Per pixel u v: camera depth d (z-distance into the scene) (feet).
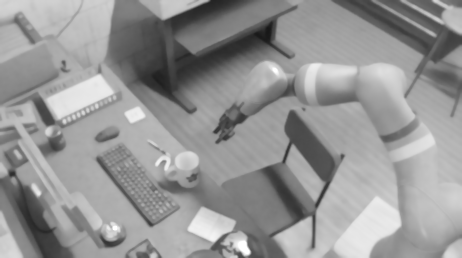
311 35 11.972
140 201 5.442
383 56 11.333
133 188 5.579
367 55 11.361
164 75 10.097
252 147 9.278
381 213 5.194
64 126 6.415
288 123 6.388
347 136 9.443
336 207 8.233
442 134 9.435
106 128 6.233
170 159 5.905
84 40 9.047
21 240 4.445
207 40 9.119
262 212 6.521
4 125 6.056
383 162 8.939
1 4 7.371
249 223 5.300
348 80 4.139
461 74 10.841
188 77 10.830
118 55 9.912
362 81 3.752
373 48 11.569
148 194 5.520
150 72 10.928
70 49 8.959
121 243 5.132
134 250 5.056
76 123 6.479
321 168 5.891
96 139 6.257
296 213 6.496
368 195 8.396
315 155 5.949
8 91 6.870
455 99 10.201
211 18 9.679
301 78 4.260
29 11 7.818
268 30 11.364
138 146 6.157
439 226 3.538
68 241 5.111
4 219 4.564
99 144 6.192
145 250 5.055
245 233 4.391
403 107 3.664
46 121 6.519
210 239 5.129
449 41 10.743
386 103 3.645
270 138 9.440
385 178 8.661
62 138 6.011
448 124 9.640
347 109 10.003
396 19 11.375
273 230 6.311
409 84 10.575
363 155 9.076
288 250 7.654
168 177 5.612
